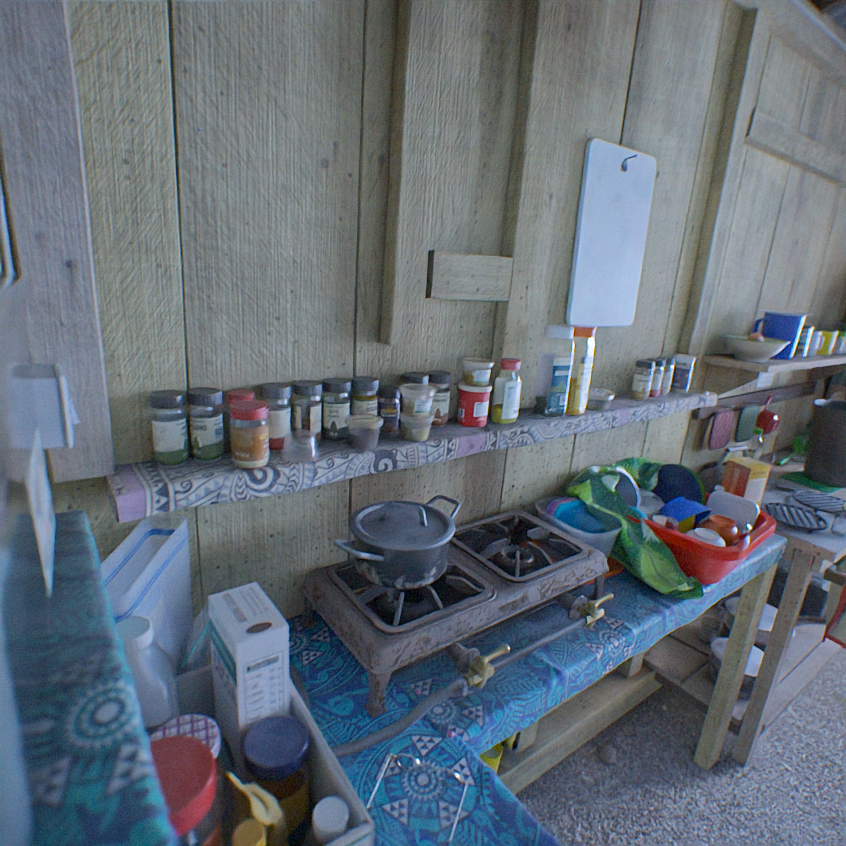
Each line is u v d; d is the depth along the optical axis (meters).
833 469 1.975
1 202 0.574
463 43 0.945
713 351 1.814
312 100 0.821
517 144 1.056
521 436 1.148
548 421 1.202
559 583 1.061
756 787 1.689
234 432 0.800
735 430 1.995
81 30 0.639
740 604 1.589
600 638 1.058
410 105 0.875
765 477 1.516
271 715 0.654
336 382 0.936
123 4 0.655
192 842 0.562
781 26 1.458
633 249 1.364
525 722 0.911
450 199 1.019
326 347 0.950
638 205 1.333
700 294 1.591
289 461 0.857
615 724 1.904
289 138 0.816
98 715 0.384
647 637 1.124
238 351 0.859
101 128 0.677
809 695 2.096
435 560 0.932
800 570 1.562
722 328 1.808
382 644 0.831
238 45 0.742
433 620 0.894
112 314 0.741
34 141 0.613
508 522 1.301
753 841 1.518
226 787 0.705
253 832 0.478
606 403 1.349
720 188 1.506
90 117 0.667
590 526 1.420
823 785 1.707
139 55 0.679
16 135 0.602
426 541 0.926
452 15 0.918
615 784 1.673
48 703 0.389
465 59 0.956
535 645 0.926
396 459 0.962
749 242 1.760
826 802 1.649
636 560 1.253
